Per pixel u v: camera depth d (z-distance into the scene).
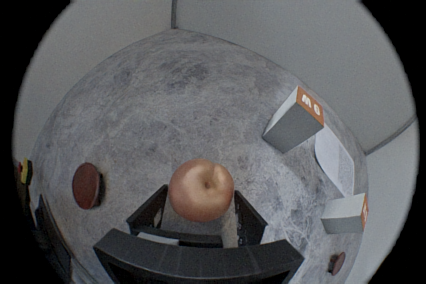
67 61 0.126
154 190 0.165
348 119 0.367
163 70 0.280
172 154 0.193
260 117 0.261
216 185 0.120
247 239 0.078
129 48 0.335
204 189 0.112
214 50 0.376
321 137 0.286
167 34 0.423
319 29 0.195
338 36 0.158
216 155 0.206
